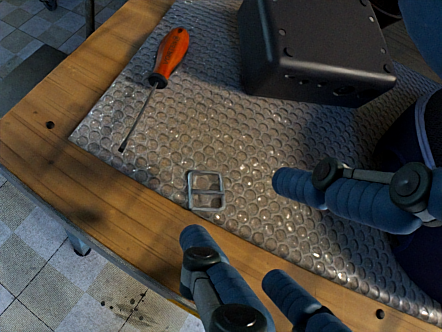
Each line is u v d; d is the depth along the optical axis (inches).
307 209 6.14
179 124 8.66
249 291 2.41
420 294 3.48
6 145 8.50
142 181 7.45
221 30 11.79
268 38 7.78
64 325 24.70
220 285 2.70
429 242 3.41
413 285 3.72
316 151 7.34
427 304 3.22
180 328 23.35
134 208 6.92
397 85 8.62
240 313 1.97
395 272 4.16
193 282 3.09
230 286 2.59
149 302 25.96
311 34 7.47
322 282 4.68
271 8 8.14
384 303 3.74
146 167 7.73
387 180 2.27
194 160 7.75
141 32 11.93
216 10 12.85
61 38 59.51
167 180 7.40
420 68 9.09
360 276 4.45
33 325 24.73
